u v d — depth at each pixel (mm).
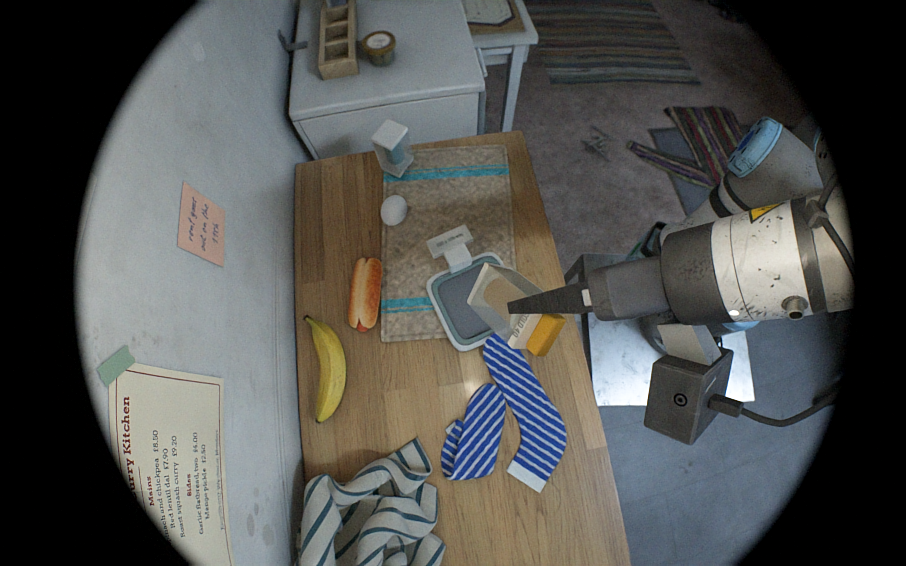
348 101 611
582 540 458
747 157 329
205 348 335
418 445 499
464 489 482
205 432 307
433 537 453
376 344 548
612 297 187
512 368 533
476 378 532
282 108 626
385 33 615
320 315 563
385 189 633
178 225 319
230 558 285
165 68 298
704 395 181
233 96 447
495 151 659
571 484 483
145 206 274
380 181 642
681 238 193
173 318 296
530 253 597
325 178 645
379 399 522
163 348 277
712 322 189
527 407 515
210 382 330
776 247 146
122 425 211
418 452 496
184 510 250
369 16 692
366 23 684
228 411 353
